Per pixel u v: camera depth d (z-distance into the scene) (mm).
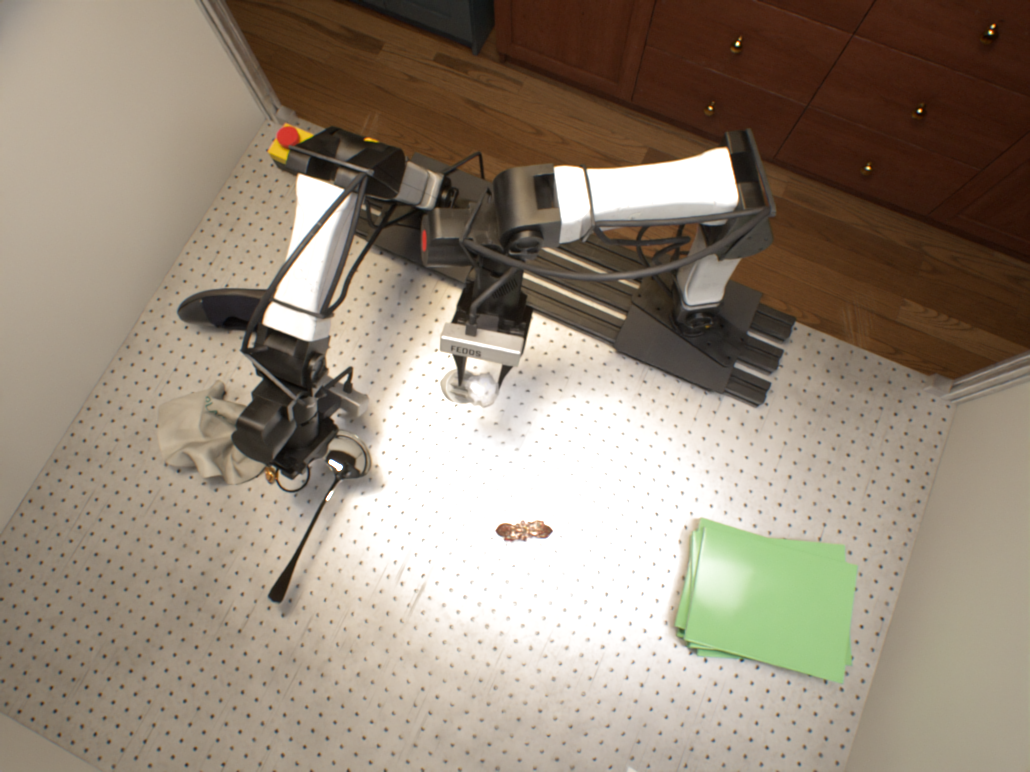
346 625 1042
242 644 1038
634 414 1117
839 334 1974
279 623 1045
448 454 1107
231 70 1139
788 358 1135
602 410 1120
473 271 1147
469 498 1088
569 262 1147
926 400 1111
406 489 1094
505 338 722
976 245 2037
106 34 891
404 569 1061
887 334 1971
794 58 1687
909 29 1484
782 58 1703
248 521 1087
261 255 1208
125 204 1044
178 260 1210
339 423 1125
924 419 1103
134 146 1013
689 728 993
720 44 1750
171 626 1047
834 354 1135
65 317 1027
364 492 1106
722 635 965
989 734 745
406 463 1105
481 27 2183
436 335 1161
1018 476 884
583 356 1145
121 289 1113
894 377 1123
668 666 1015
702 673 1012
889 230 2056
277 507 1091
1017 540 835
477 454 1106
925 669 897
